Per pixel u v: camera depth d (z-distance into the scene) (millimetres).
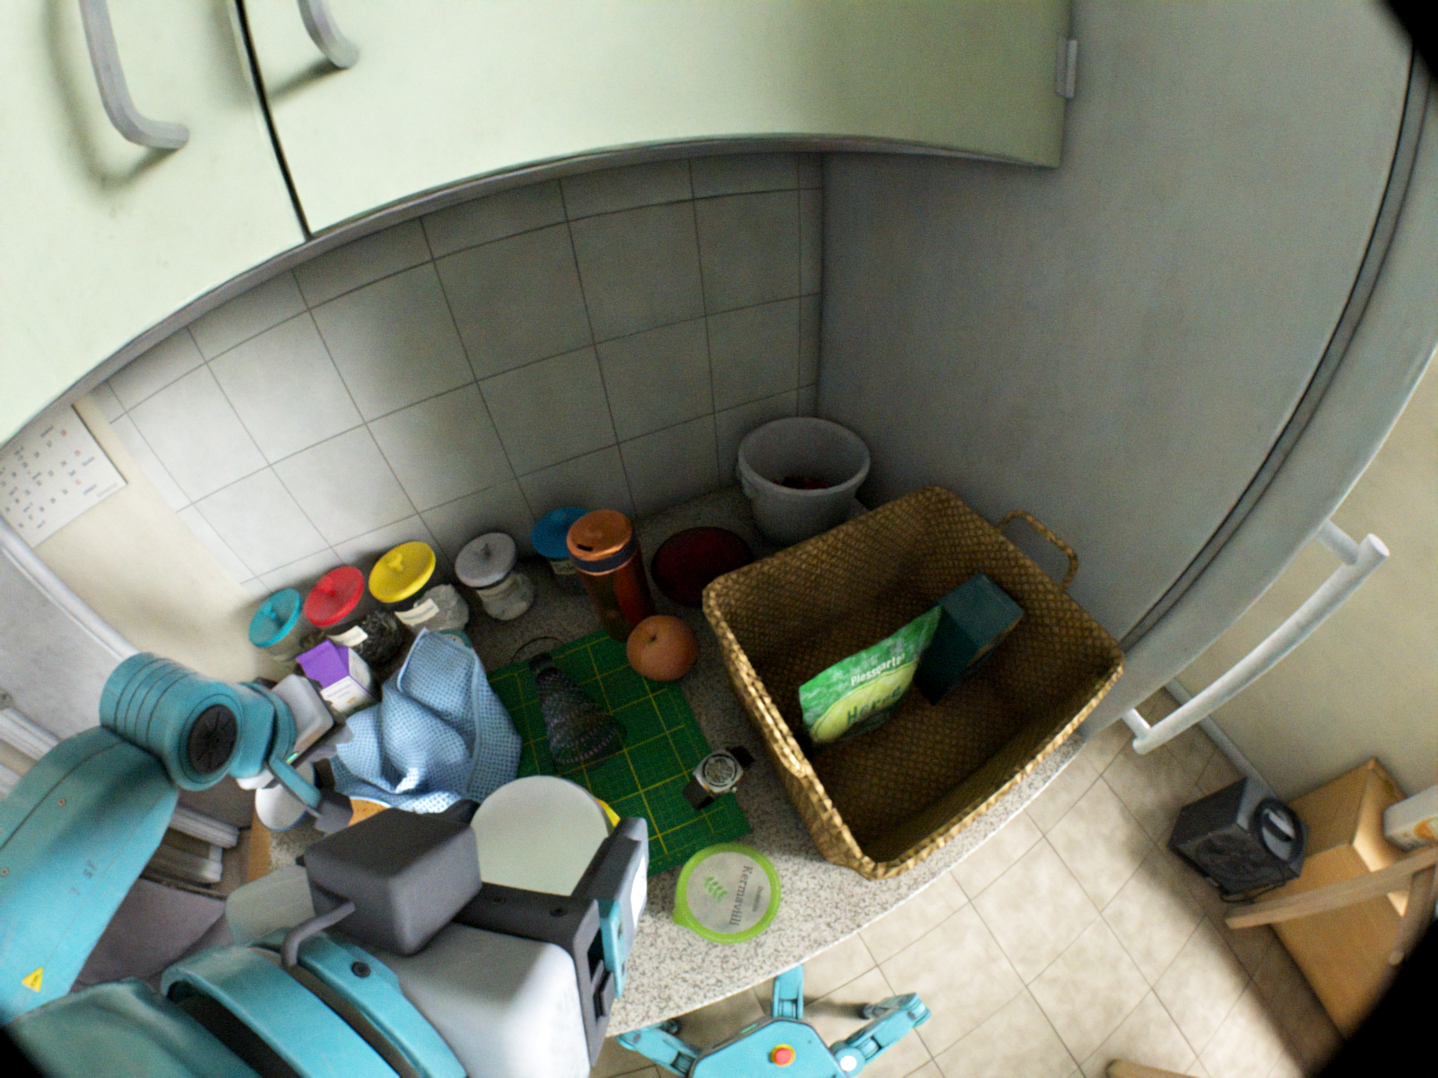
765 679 482
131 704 118
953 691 424
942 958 670
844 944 757
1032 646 360
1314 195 73
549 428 564
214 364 334
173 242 95
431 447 512
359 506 511
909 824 299
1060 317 288
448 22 97
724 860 302
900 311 470
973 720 398
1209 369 181
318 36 68
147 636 444
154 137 61
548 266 444
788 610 458
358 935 58
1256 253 123
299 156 104
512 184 262
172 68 58
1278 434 143
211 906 463
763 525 628
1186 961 387
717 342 582
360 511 516
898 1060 499
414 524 562
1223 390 175
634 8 115
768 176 464
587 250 450
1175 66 110
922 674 428
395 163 122
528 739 453
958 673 369
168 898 376
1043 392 331
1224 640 782
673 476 693
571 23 113
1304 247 92
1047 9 141
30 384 77
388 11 86
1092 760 930
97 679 464
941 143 191
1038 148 210
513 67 117
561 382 533
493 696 450
